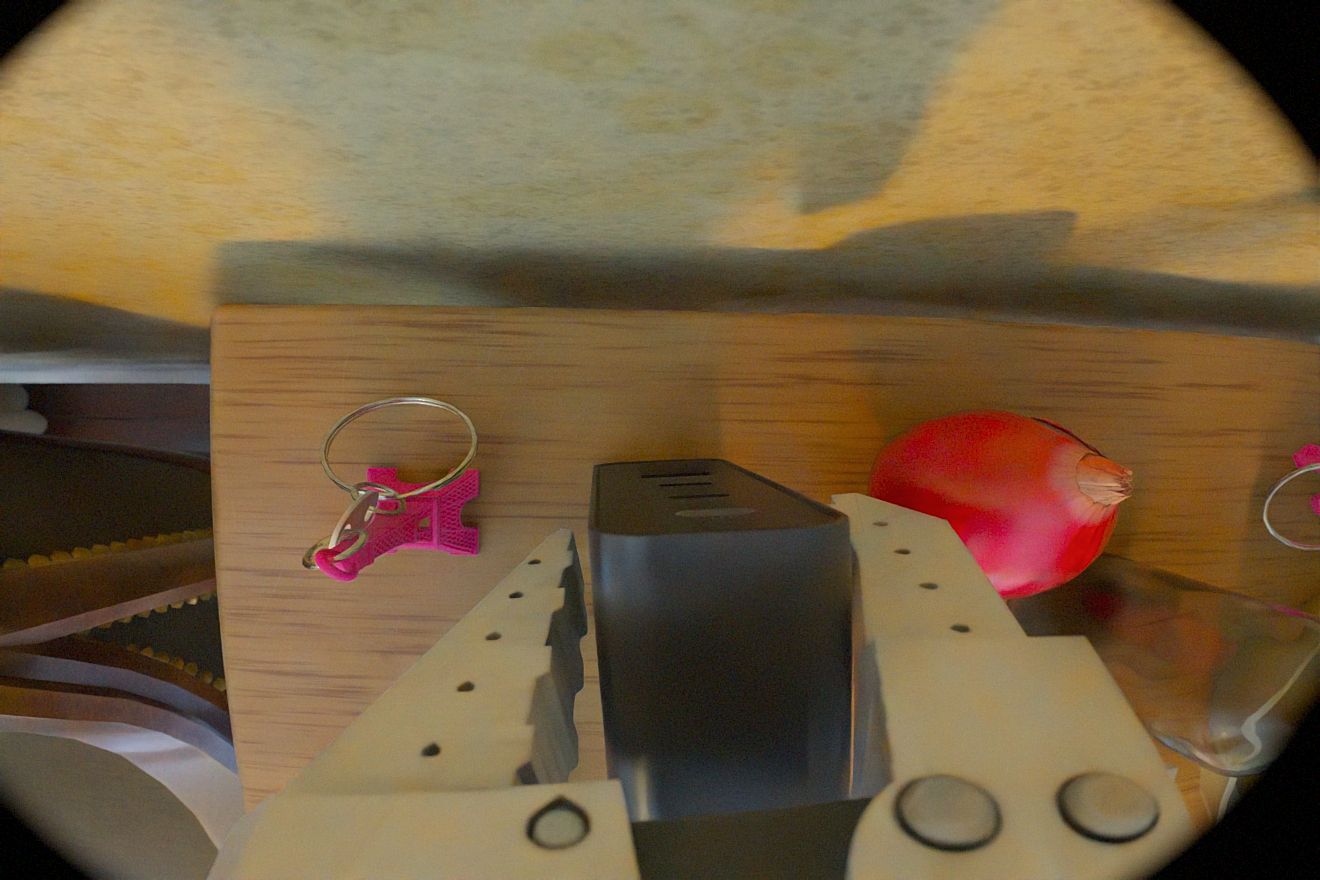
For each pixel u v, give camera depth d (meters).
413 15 0.060
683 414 0.153
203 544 0.306
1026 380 0.155
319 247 0.163
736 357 0.153
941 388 0.155
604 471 0.138
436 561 0.154
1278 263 0.138
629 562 0.069
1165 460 0.158
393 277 0.204
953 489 0.117
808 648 0.070
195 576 0.280
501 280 0.208
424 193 0.119
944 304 0.234
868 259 0.167
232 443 0.151
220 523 0.152
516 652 0.073
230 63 0.067
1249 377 0.157
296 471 0.152
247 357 0.150
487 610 0.083
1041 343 0.154
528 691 0.066
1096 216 0.118
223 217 0.133
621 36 0.064
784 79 0.073
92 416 0.893
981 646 0.051
